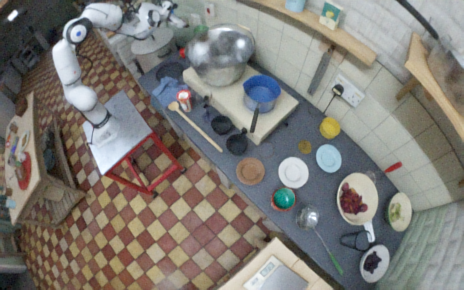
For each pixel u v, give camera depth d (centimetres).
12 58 211.7
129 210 159.5
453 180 39.4
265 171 83.1
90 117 77.8
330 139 88.1
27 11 172.3
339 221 73.4
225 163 84.8
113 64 238.0
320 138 88.4
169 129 189.8
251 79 82.1
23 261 116.8
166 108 96.6
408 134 55.3
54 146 168.4
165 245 148.3
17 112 113.1
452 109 18.2
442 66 17.6
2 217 109.9
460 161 34.0
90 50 265.3
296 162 82.2
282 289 64.6
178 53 113.5
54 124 181.7
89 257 138.9
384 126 64.8
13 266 89.0
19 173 82.0
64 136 193.1
